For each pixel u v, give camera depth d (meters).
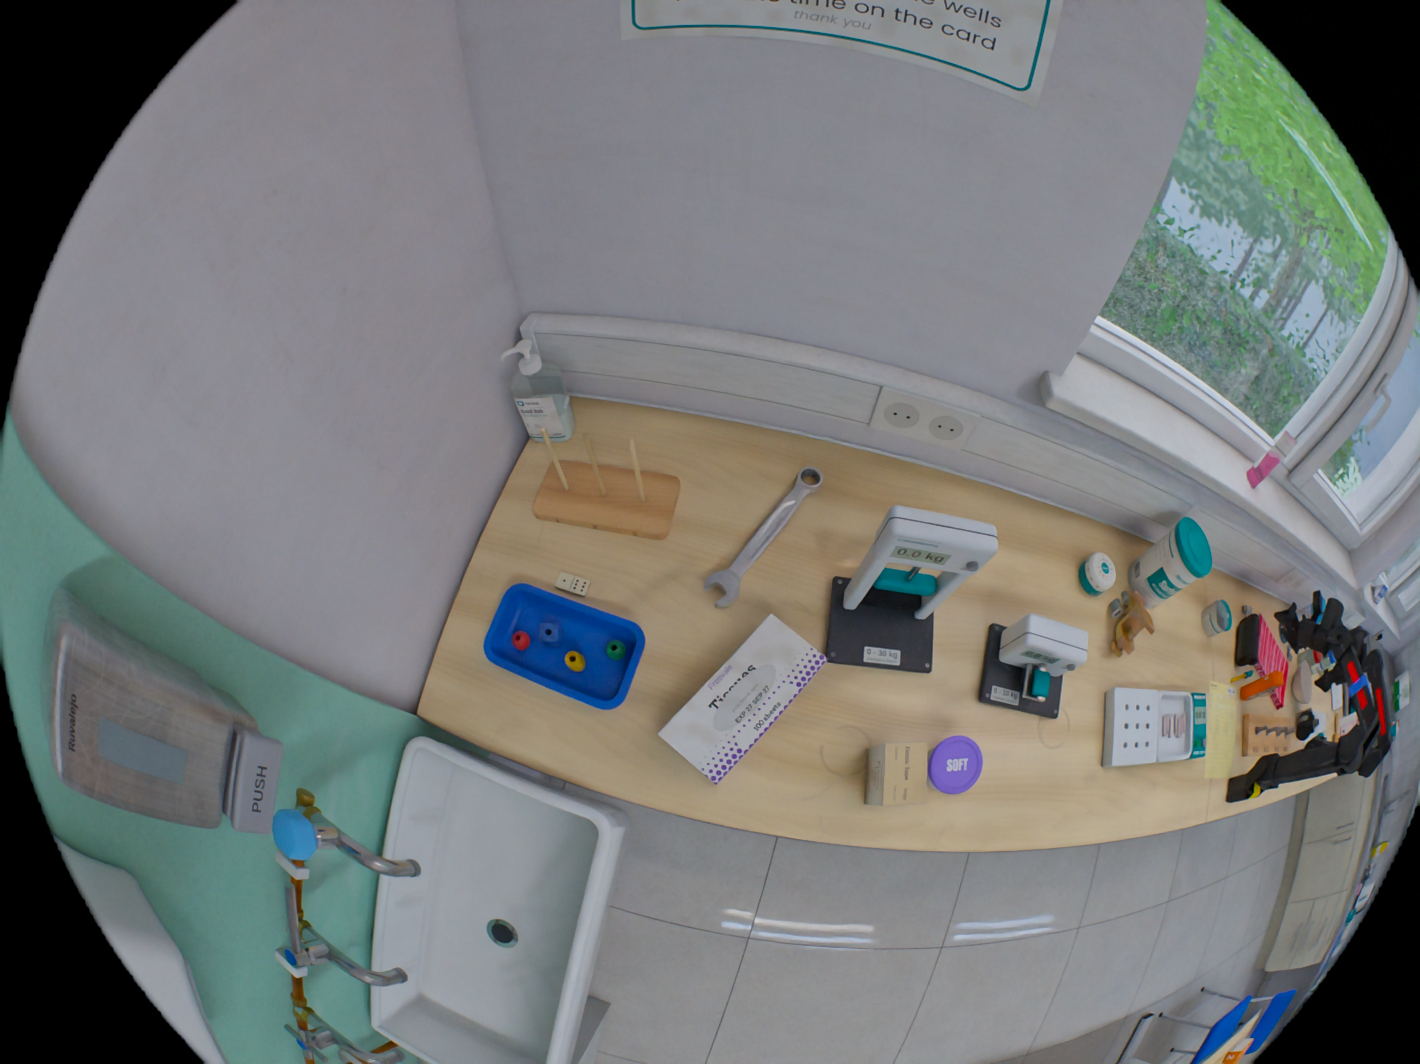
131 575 0.128
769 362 0.642
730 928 1.069
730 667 0.589
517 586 0.649
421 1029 0.342
